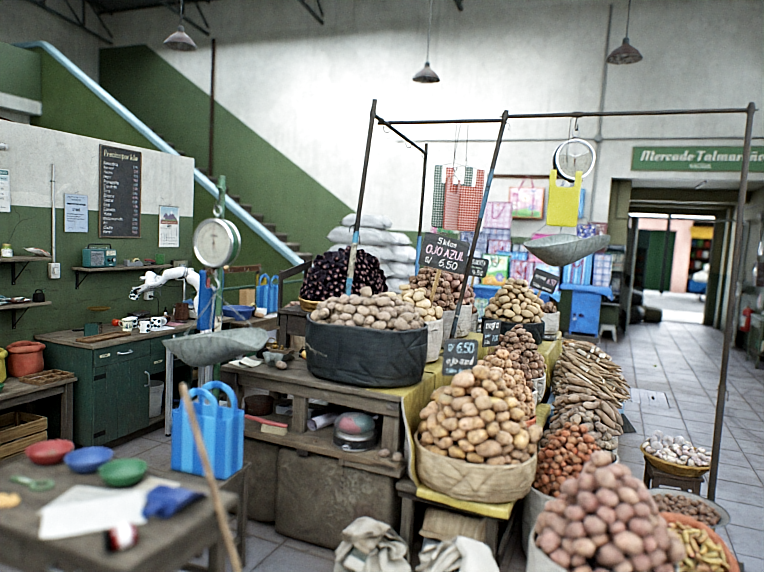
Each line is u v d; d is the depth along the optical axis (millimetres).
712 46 9265
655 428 5576
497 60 10609
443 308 4185
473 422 2769
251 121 12807
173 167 5422
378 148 11663
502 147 10690
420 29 11137
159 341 4633
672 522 2757
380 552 2634
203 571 2696
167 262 5464
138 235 5088
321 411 3664
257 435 3228
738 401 6750
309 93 12186
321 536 3148
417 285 4227
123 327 4579
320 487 3128
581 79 10069
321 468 3116
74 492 2007
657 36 9561
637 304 13105
